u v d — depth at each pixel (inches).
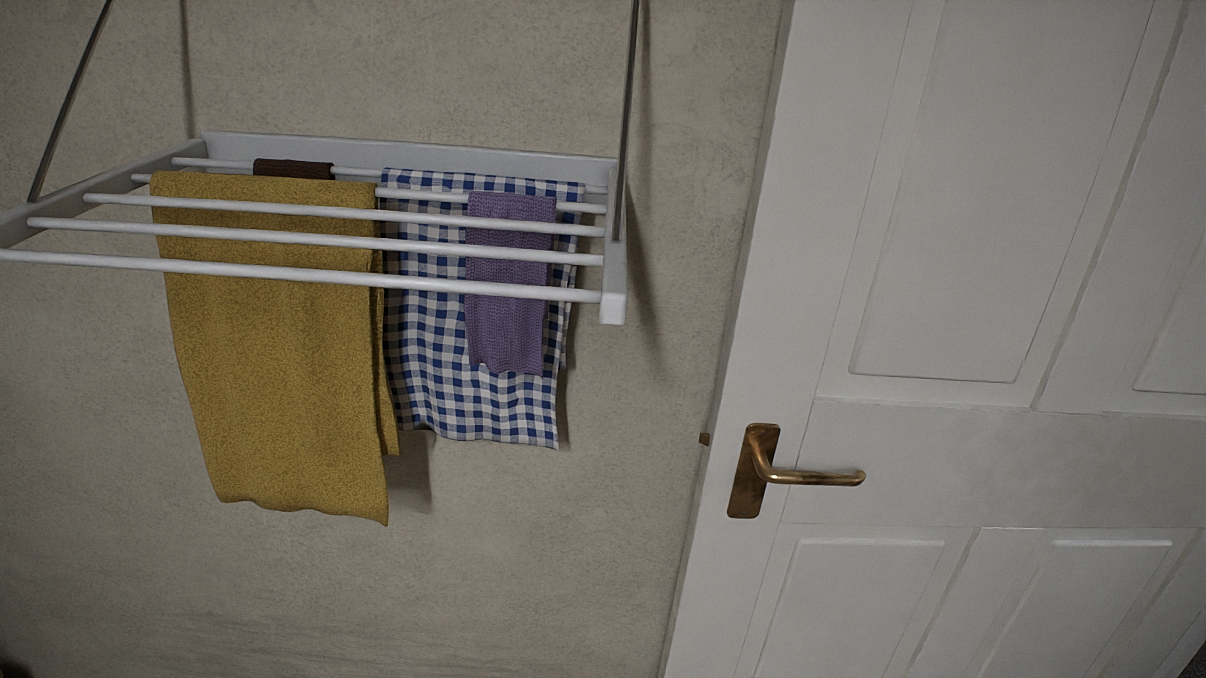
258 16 29.43
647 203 33.87
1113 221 28.52
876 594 39.25
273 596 47.13
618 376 38.57
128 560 45.64
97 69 30.24
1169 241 29.03
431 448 40.88
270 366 30.13
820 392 32.67
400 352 33.62
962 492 35.54
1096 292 30.14
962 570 38.45
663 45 30.36
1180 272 30.33
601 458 41.28
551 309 32.49
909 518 36.24
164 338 37.23
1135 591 40.67
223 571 45.99
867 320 30.60
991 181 27.65
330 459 32.73
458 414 35.01
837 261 28.97
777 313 30.04
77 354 37.68
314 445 32.01
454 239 30.59
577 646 49.50
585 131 32.18
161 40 29.75
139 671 51.80
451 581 46.24
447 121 31.88
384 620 48.20
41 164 21.65
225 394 31.20
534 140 32.36
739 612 39.19
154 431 40.29
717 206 33.96
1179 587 40.59
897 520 36.27
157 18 29.28
